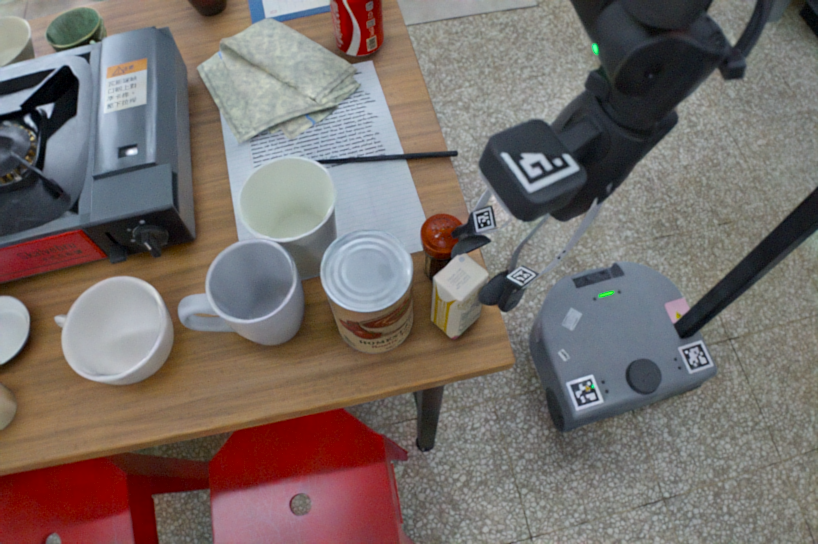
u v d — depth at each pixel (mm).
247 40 734
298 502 1219
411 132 706
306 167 579
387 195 667
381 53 767
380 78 747
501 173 335
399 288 495
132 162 586
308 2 814
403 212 656
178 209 594
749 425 1258
